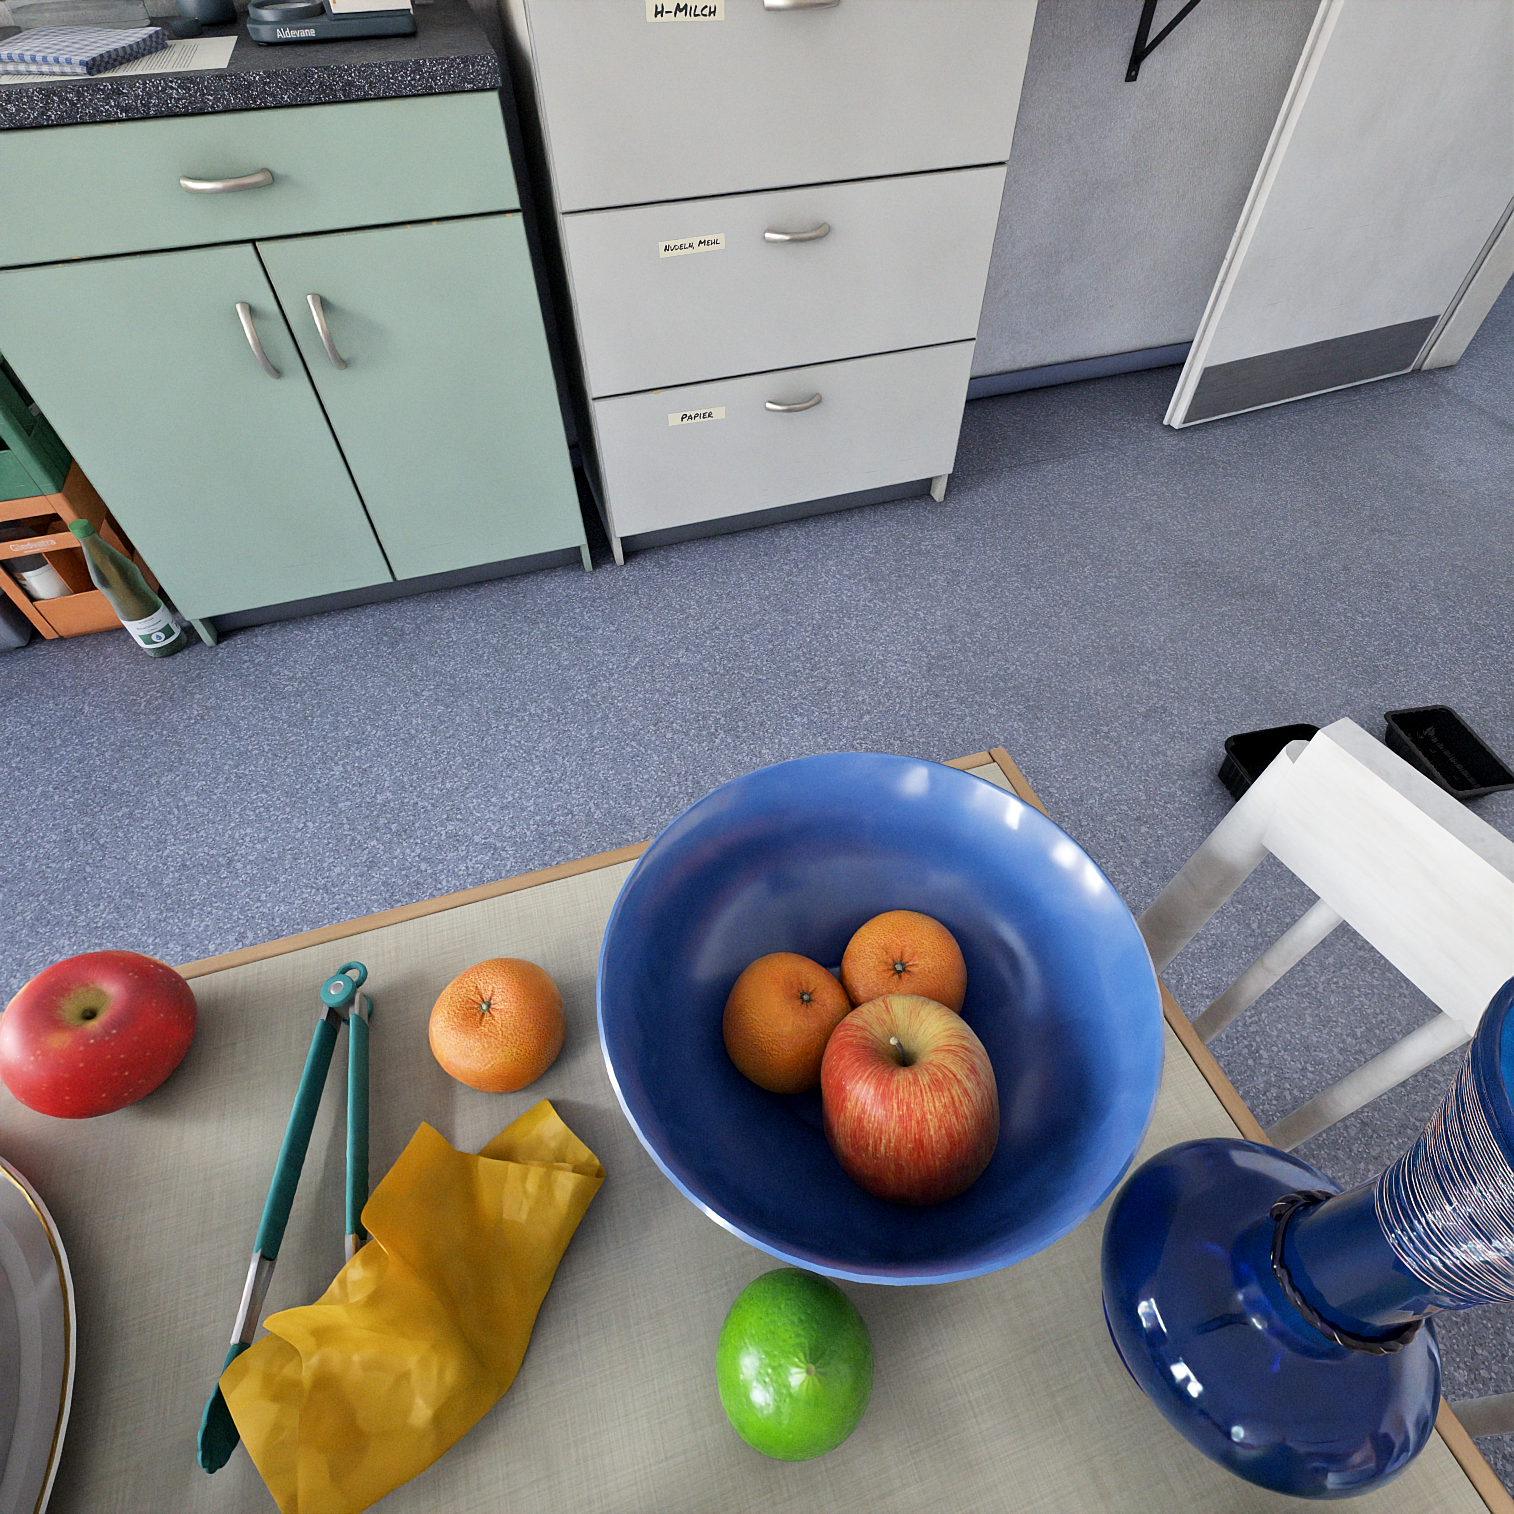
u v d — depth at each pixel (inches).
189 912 51.95
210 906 52.22
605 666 65.84
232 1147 15.63
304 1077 15.50
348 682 64.85
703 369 62.66
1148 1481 12.54
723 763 59.42
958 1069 12.96
